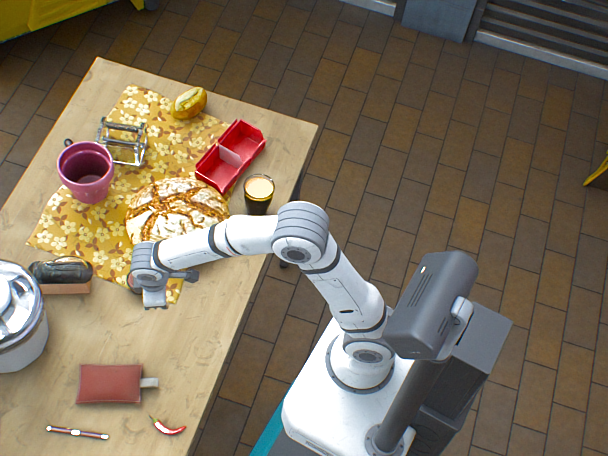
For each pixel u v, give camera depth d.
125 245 2.195
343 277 1.629
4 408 1.940
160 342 2.064
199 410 1.984
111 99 2.444
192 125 2.422
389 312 1.835
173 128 2.410
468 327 1.652
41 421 1.933
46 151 2.326
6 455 1.886
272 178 2.354
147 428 1.949
